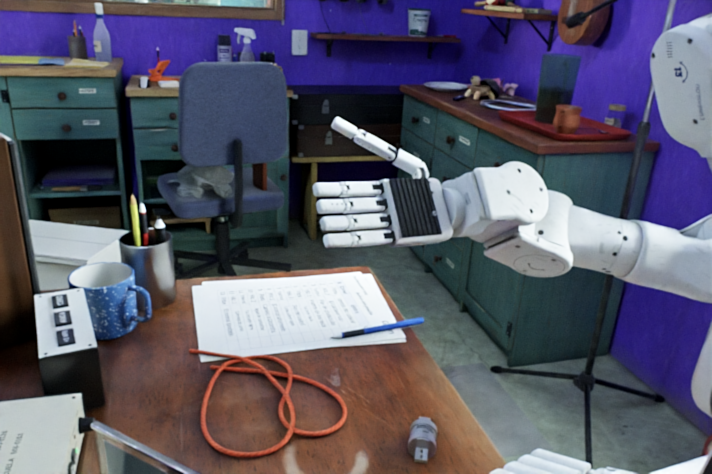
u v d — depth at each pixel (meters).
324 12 3.054
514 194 0.742
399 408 0.703
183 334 0.831
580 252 0.795
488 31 2.971
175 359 0.774
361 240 0.675
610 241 0.792
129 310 0.814
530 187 0.759
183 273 2.444
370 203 0.698
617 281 2.111
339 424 0.664
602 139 1.889
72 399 0.621
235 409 0.688
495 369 2.075
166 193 2.329
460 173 2.368
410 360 0.797
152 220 2.827
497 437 1.786
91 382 0.659
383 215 0.702
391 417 0.688
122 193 2.699
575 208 0.812
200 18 2.913
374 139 0.744
